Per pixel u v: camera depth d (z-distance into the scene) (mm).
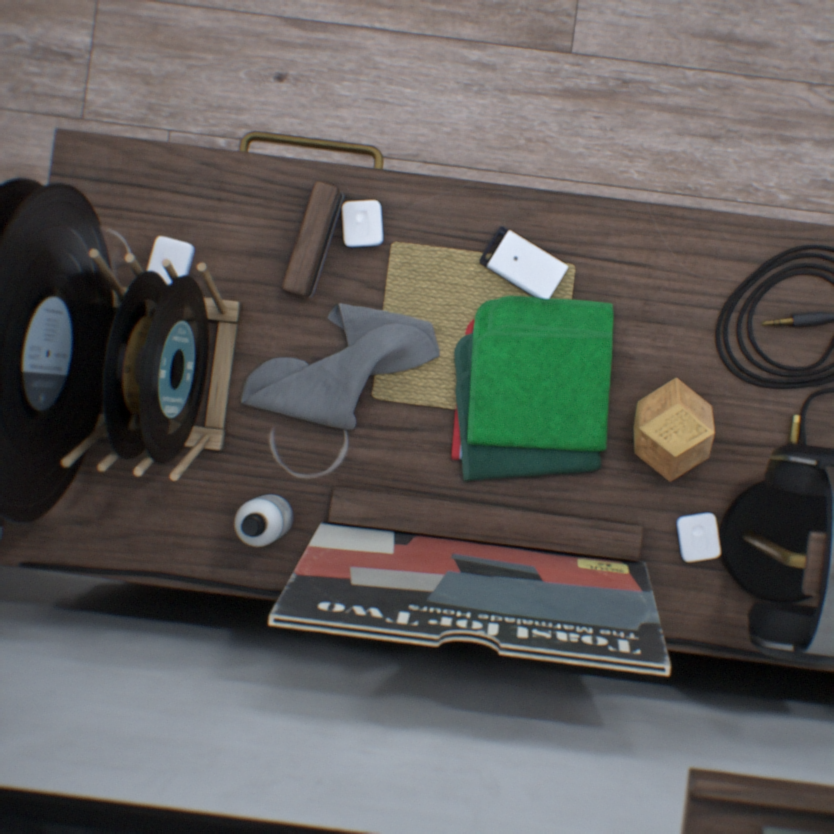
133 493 1637
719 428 1639
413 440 1639
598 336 1625
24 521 1479
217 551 1636
